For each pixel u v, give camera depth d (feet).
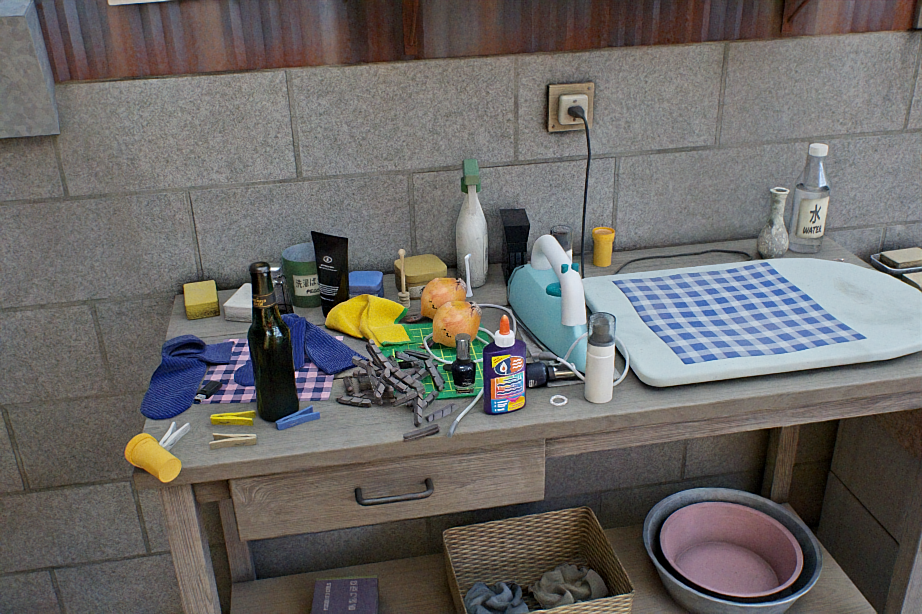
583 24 5.190
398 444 3.993
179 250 5.330
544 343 4.626
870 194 6.030
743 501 6.359
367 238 5.513
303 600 5.983
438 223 5.555
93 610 6.353
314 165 5.256
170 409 4.231
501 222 5.487
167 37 4.807
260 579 6.503
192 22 4.798
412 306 5.202
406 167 5.362
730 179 5.790
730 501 6.390
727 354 4.390
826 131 5.766
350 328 4.872
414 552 6.654
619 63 5.323
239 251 5.400
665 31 5.288
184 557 4.164
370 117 5.193
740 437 6.745
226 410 4.247
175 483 3.871
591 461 6.586
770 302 4.892
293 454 3.919
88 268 5.277
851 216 6.078
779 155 5.780
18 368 5.467
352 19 4.959
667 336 4.571
